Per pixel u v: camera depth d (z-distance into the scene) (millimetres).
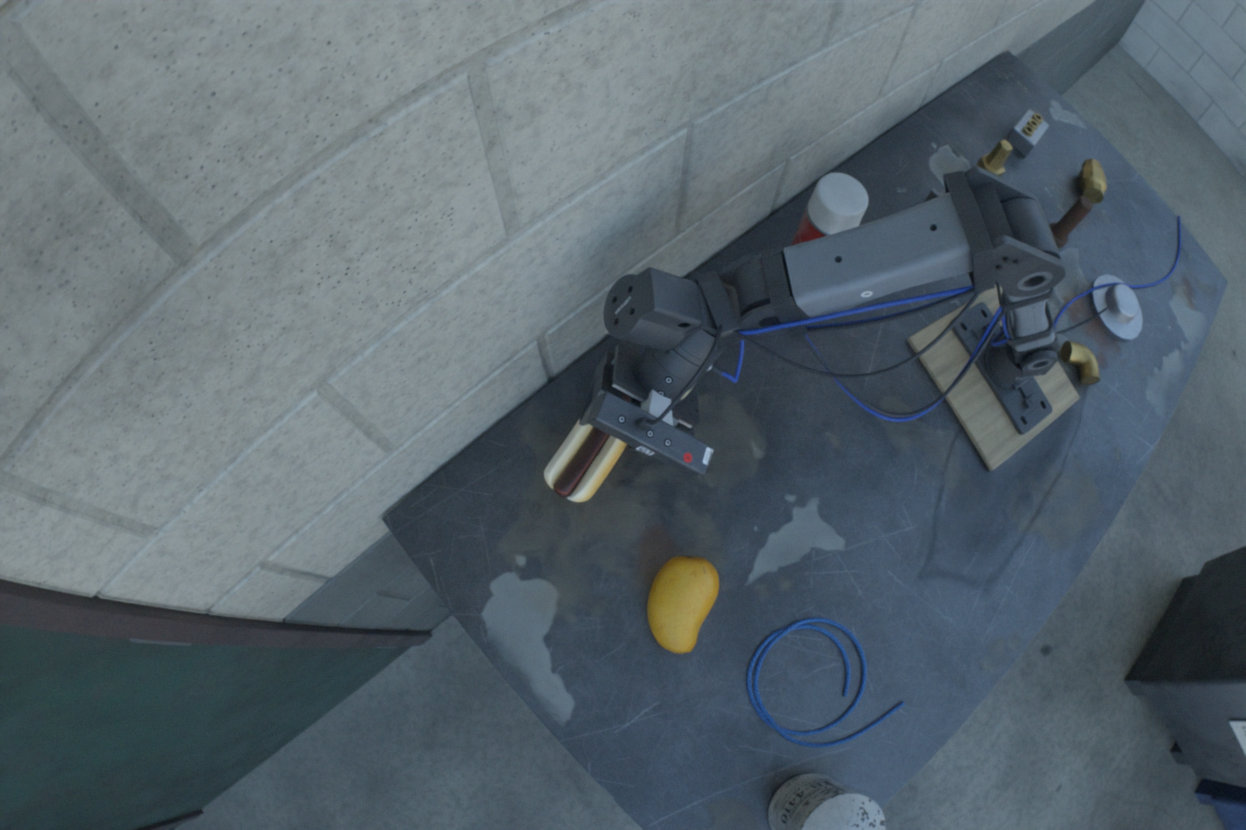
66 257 240
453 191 446
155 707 701
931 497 806
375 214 407
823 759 708
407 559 1016
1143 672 1440
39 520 335
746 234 921
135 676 599
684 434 665
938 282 903
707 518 799
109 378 321
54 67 166
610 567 781
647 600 770
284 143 305
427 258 486
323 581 836
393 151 373
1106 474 813
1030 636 746
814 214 734
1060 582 767
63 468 331
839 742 709
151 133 235
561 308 719
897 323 881
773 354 609
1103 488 807
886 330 877
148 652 587
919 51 809
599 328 841
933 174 966
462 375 677
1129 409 845
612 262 716
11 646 374
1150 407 847
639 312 599
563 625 760
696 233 814
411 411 656
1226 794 1167
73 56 171
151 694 664
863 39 667
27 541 334
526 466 818
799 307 583
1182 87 2225
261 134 289
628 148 556
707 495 808
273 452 525
